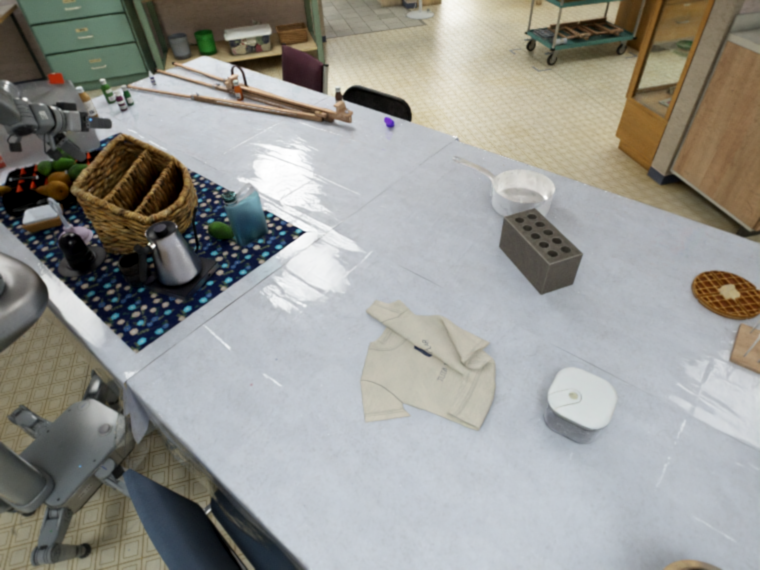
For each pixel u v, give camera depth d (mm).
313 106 2159
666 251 1439
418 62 4580
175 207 1532
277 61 4783
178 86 2545
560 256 1270
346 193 1740
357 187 1764
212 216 1676
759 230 2556
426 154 1909
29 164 2019
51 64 4240
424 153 1916
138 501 956
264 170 1882
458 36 5061
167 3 4511
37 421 1700
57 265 1527
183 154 2005
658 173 2946
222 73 2645
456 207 1647
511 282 1377
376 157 1912
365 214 1643
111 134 2179
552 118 3640
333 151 1962
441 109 3833
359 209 1663
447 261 1454
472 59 4573
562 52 4605
